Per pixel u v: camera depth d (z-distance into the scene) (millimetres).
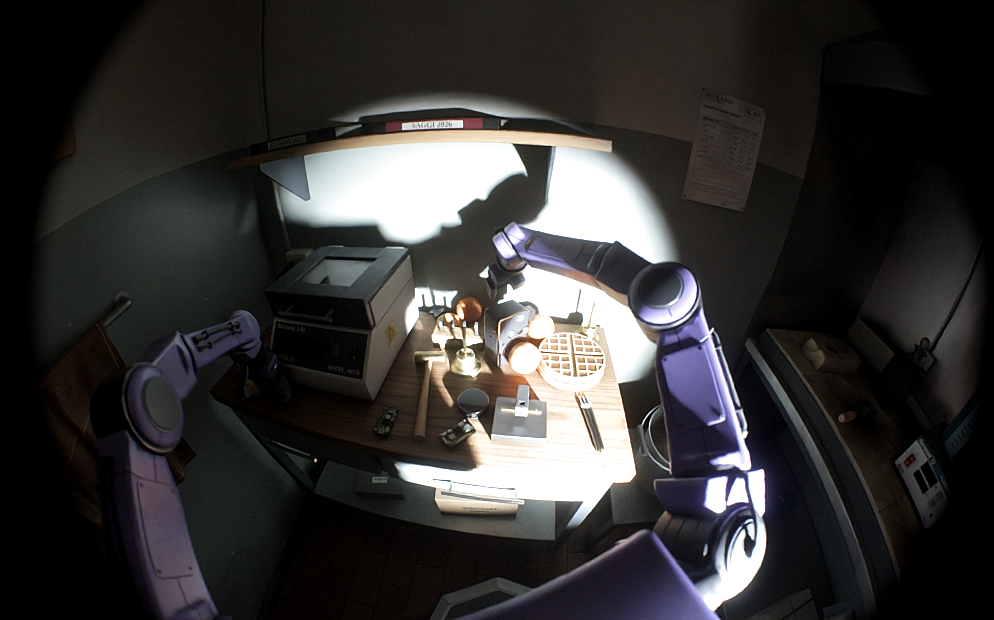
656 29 466
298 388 644
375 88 600
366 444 547
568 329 899
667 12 435
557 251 495
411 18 498
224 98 522
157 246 435
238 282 749
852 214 583
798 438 582
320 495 944
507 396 682
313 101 612
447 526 922
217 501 572
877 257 629
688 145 611
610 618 122
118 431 108
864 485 314
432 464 550
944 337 322
